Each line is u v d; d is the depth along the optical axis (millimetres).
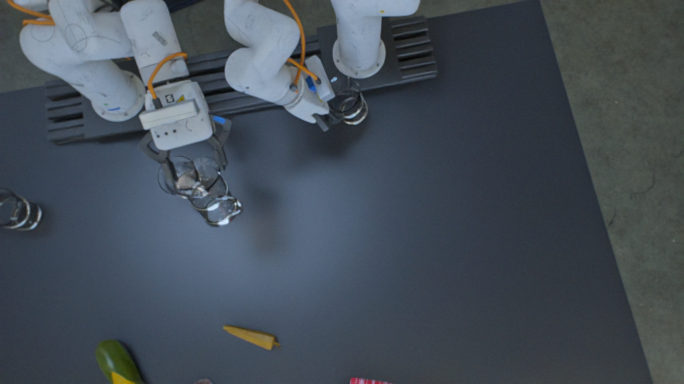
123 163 1296
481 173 1267
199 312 1213
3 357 1203
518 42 1338
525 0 1363
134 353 1197
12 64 2263
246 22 921
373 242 1237
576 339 1179
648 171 2090
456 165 1273
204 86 1291
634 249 2025
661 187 2075
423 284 1213
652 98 2155
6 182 1293
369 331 1194
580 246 1223
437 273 1218
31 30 980
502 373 1167
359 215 1252
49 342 1208
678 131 2122
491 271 1216
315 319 1203
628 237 2036
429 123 1298
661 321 1966
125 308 1219
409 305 1204
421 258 1226
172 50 891
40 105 1335
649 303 1981
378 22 1112
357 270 1224
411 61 1291
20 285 1238
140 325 1210
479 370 1170
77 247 1253
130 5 864
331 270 1226
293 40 919
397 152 1284
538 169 1265
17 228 1253
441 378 1168
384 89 1320
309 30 2263
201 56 1309
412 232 1240
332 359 1183
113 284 1232
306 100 1041
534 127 1288
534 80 1315
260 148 1295
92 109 1279
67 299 1228
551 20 2243
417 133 1293
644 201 2064
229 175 1282
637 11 2241
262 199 1267
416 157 1280
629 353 1170
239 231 1252
